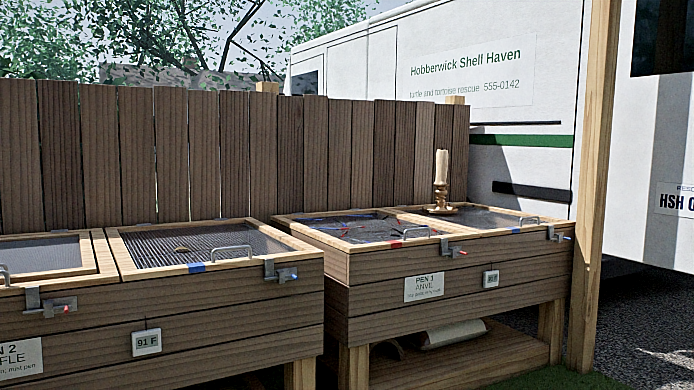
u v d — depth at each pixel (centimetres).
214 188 233.3
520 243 221.4
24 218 196.5
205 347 153.7
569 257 240.5
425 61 370.0
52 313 128.3
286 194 252.3
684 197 222.4
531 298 229.6
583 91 258.5
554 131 275.0
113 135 209.1
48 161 198.4
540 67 281.1
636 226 242.7
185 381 151.5
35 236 185.6
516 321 306.7
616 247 252.3
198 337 152.0
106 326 138.6
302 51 559.1
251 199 243.1
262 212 246.8
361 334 182.9
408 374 212.3
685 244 223.3
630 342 277.6
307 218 242.1
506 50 301.9
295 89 580.6
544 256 230.9
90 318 136.1
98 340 137.7
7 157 191.4
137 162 215.1
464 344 243.8
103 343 138.5
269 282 161.9
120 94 208.7
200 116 226.3
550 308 243.9
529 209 292.6
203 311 151.9
